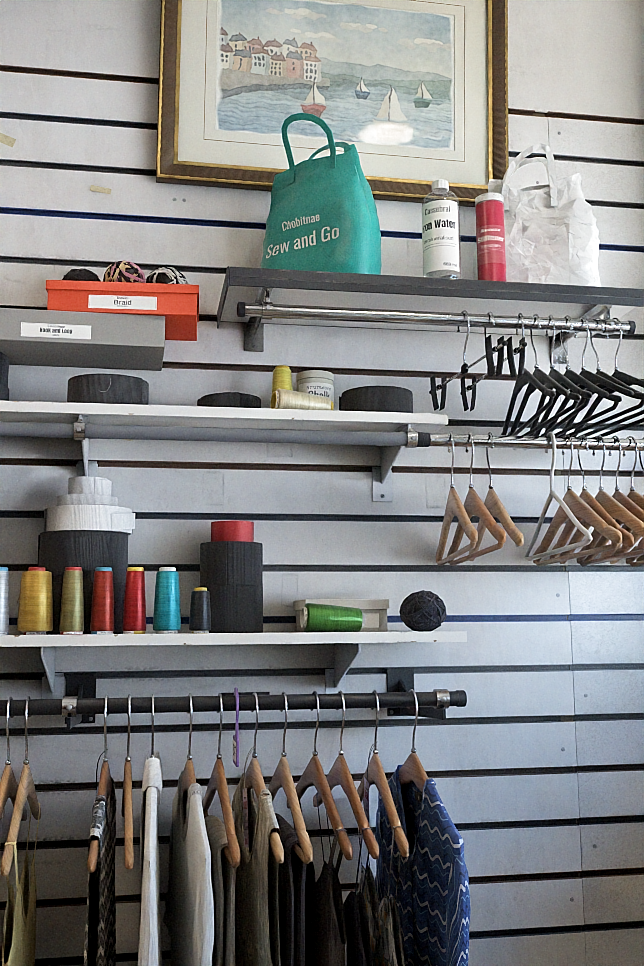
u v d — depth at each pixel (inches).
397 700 65.00
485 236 73.91
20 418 67.82
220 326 78.27
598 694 79.10
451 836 56.74
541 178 85.07
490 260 73.51
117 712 62.10
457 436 70.38
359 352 79.92
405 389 72.98
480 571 78.93
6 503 73.47
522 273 77.08
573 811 77.35
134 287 70.05
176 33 79.43
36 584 64.31
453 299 73.42
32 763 71.11
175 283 73.74
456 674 77.37
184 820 62.79
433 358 80.94
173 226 78.82
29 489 73.90
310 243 72.76
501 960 74.71
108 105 79.39
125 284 70.01
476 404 80.98
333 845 57.80
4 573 64.68
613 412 82.96
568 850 76.82
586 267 76.44
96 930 61.98
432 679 76.99
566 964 75.49
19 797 57.74
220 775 61.18
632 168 86.74
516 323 72.43
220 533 71.65
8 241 76.39
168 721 73.15
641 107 87.81
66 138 78.39
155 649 73.75
